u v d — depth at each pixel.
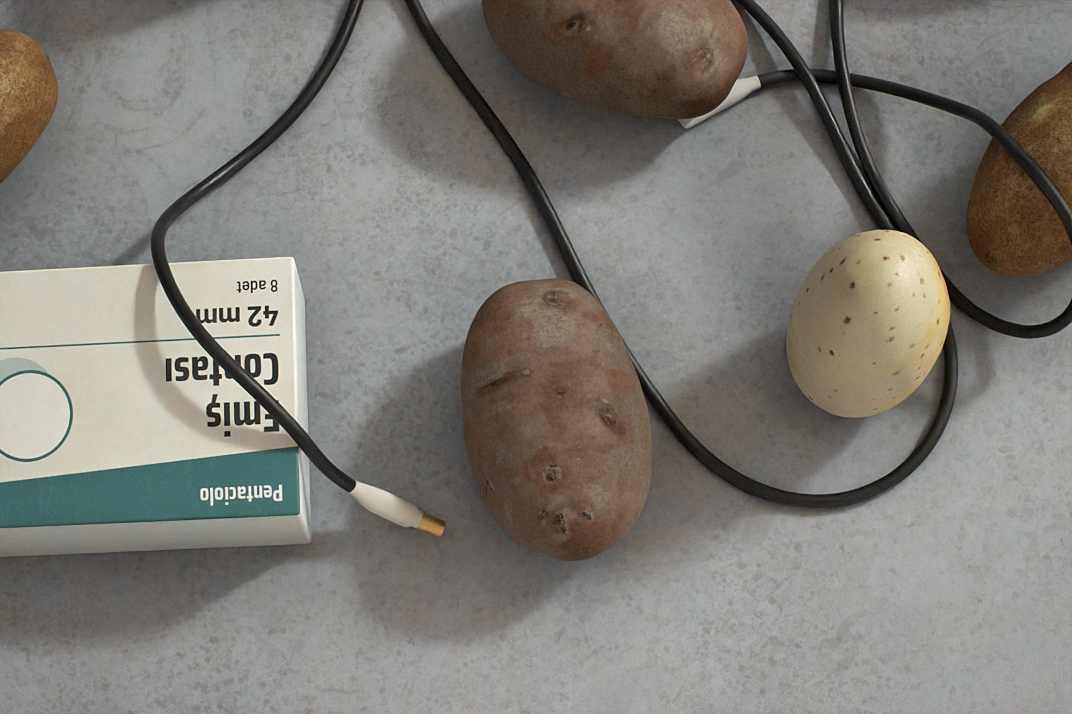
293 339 0.924
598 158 0.999
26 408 0.916
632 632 0.945
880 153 1.000
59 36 1.012
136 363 0.921
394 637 0.943
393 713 0.935
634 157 0.999
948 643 0.944
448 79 1.008
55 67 1.008
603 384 0.916
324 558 0.952
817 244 0.989
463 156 0.998
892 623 0.946
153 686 0.937
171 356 0.922
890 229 0.985
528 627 0.945
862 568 0.952
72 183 0.994
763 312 0.981
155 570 0.950
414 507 0.943
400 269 0.985
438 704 0.936
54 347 0.922
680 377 0.973
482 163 0.998
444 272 0.985
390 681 0.938
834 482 0.962
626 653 0.942
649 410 0.969
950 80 1.010
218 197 0.993
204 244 0.987
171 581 0.949
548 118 1.003
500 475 0.912
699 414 0.969
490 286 0.983
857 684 0.939
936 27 1.016
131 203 0.992
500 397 0.916
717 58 0.964
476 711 0.936
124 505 0.905
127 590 0.947
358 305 0.980
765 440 0.966
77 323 0.925
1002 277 0.986
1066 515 0.958
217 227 0.989
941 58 1.012
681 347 0.977
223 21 1.015
